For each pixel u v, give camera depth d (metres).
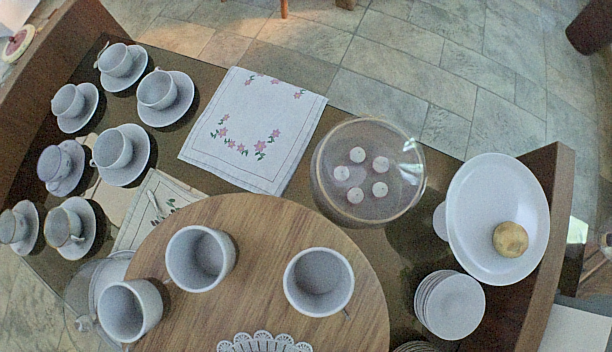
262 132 0.497
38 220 0.446
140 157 0.488
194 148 0.486
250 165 0.478
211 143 0.488
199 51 1.174
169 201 0.470
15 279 0.873
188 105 0.507
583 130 1.034
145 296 0.203
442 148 1.018
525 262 0.296
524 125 1.043
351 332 0.236
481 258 0.303
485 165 0.336
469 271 0.291
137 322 0.222
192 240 0.243
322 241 0.262
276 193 0.462
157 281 0.243
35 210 0.450
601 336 0.186
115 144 0.484
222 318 0.241
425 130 1.041
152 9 1.282
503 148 1.014
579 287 0.608
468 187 0.329
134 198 0.471
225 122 0.504
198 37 1.200
